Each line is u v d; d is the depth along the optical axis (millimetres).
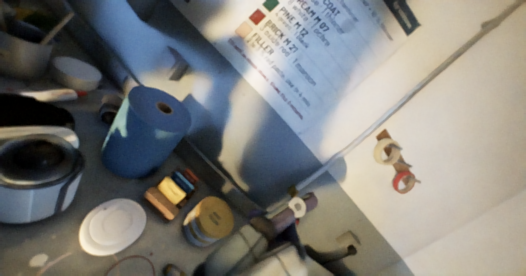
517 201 466
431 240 584
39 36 251
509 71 359
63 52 359
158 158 330
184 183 353
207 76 460
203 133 515
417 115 432
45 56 253
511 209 465
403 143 464
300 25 389
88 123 313
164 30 425
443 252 538
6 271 123
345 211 562
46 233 164
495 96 385
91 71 367
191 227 331
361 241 608
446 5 333
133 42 442
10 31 221
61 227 180
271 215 99
